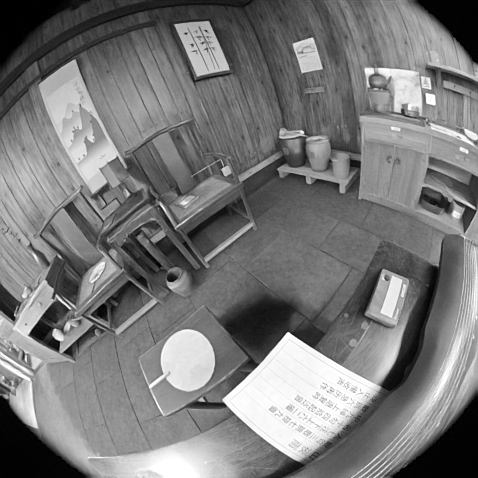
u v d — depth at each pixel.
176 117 1.196
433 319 0.116
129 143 1.060
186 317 1.062
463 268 0.111
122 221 0.879
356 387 0.136
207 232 1.723
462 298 0.087
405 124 0.595
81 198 0.891
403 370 0.113
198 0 0.550
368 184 1.162
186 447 0.112
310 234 1.253
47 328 0.868
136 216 0.936
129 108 0.929
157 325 1.065
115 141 0.981
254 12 0.817
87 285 0.912
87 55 0.445
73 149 0.755
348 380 0.151
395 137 0.712
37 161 0.584
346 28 0.510
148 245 1.105
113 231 0.869
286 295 0.967
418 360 0.093
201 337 0.509
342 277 0.906
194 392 0.361
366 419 0.077
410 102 0.612
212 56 1.033
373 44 0.479
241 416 0.157
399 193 0.942
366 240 1.012
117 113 0.889
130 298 1.359
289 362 0.210
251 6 0.747
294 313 0.865
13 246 0.550
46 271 0.712
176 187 1.469
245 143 1.719
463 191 0.466
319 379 0.172
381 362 0.146
